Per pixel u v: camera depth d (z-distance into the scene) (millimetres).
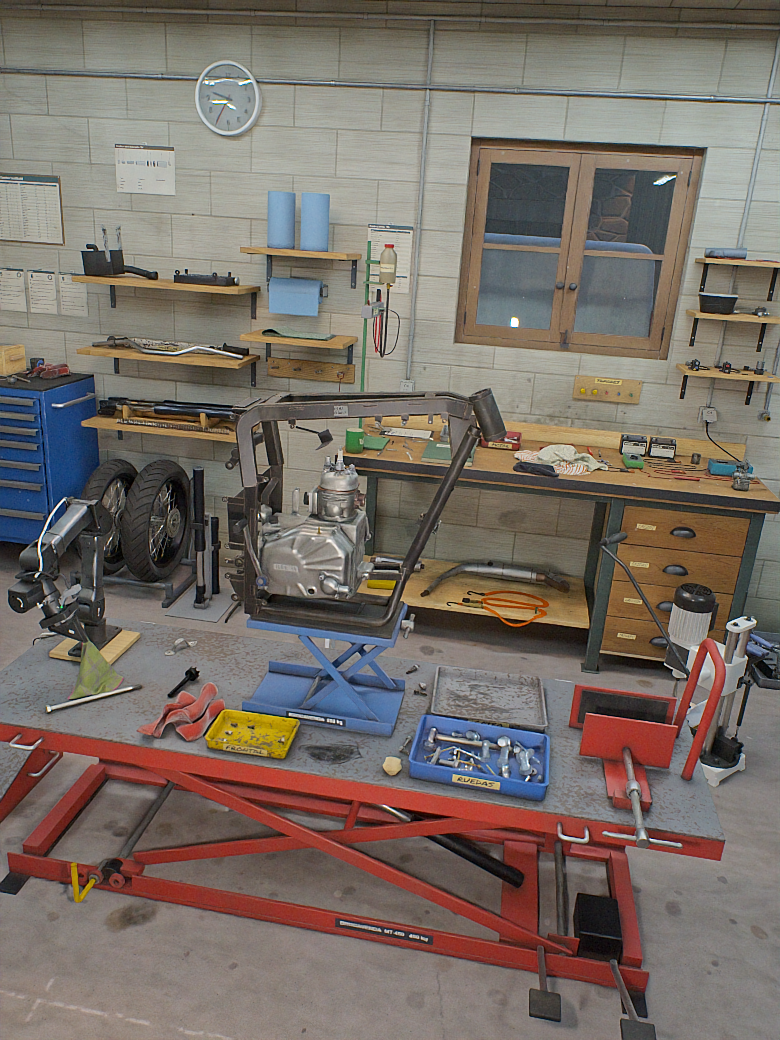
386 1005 1931
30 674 2212
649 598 3376
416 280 3692
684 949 2143
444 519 4064
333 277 3769
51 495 3846
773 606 3920
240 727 2034
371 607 2098
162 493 4287
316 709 2127
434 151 3520
